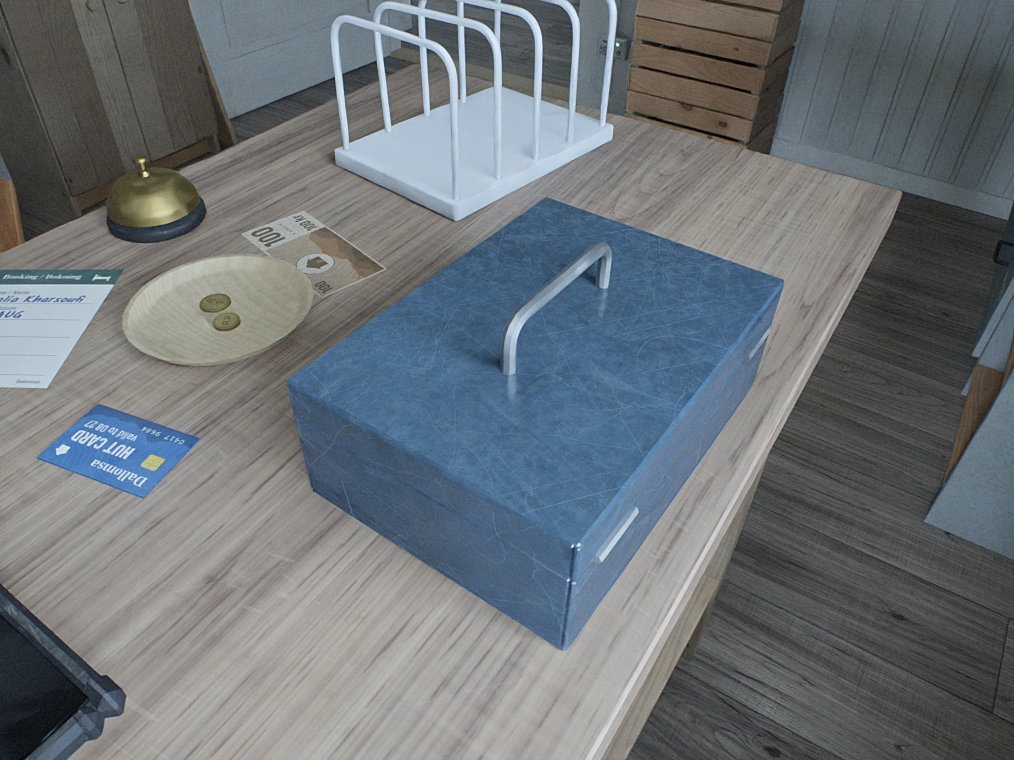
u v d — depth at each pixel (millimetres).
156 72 2373
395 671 371
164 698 358
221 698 358
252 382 528
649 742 1180
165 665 370
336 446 403
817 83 2571
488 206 721
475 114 841
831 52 2486
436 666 373
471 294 456
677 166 793
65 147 2219
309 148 811
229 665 371
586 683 368
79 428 490
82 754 337
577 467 353
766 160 808
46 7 2026
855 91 2511
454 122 644
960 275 2202
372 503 415
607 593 406
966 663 1285
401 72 987
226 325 564
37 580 405
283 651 377
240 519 439
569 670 373
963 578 1415
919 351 1930
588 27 2902
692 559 423
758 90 2360
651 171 783
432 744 344
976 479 1397
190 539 427
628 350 418
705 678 1262
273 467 469
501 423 374
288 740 344
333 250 656
